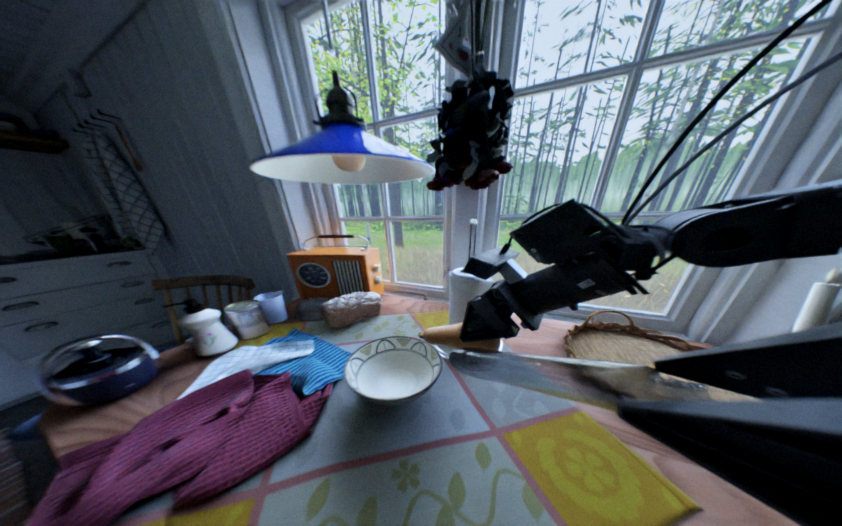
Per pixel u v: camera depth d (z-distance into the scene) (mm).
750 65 130
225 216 924
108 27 727
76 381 336
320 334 565
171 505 236
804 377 119
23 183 1304
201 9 554
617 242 195
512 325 253
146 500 241
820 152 344
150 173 1029
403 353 432
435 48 438
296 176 416
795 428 75
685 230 170
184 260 1290
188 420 334
